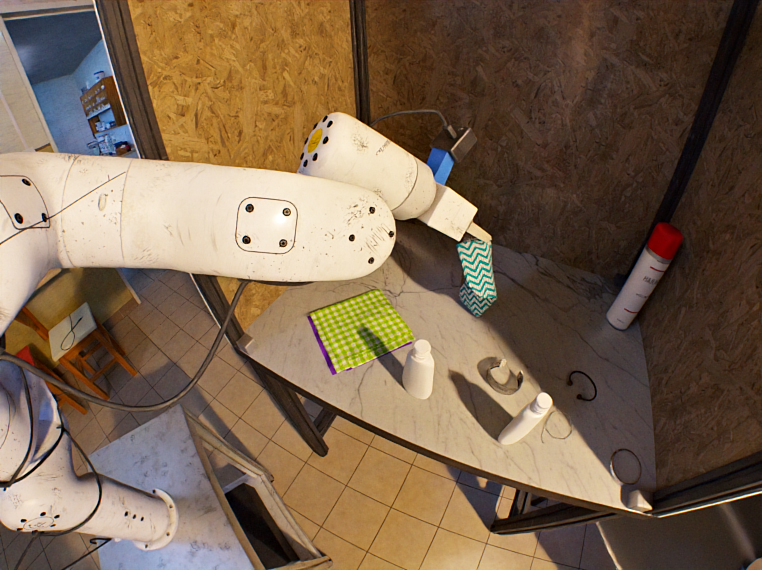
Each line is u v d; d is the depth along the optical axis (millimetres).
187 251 171
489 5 443
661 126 406
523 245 760
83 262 143
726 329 254
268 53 424
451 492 942
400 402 465
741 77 237
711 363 267
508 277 695
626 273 632
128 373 1350
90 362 1379
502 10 438
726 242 284
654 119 408
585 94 464
